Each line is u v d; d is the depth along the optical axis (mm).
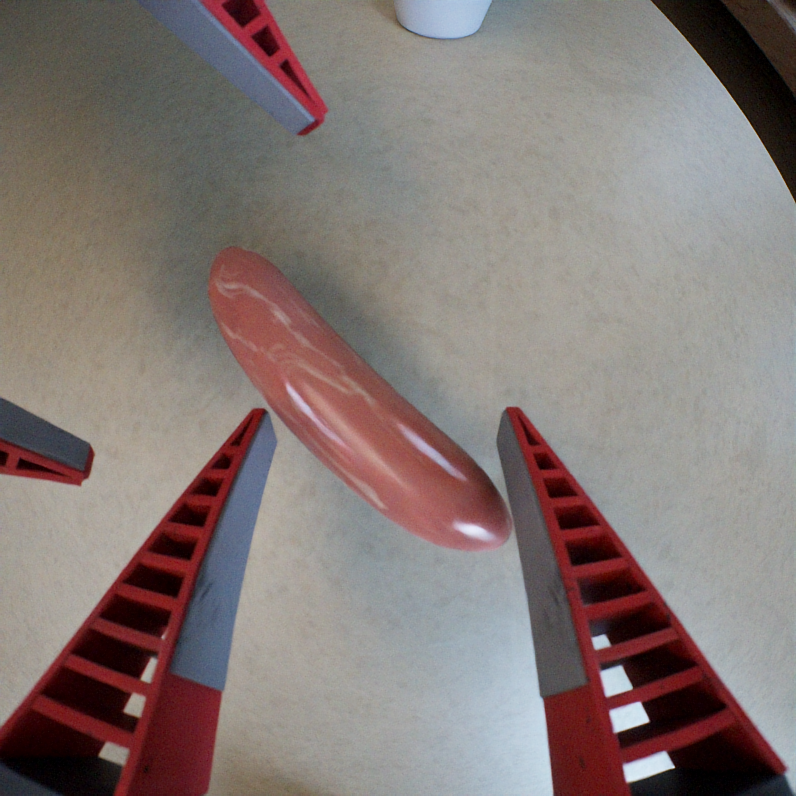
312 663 145
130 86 151
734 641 152
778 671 152
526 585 72
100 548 142
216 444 147
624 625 56
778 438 157
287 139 152
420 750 144
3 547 138
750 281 159
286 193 151
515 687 147
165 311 148
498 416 151
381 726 144
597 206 156
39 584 139
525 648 148
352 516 148
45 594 139
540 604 62
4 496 140
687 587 151
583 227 155
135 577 54
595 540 64
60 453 55
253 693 143
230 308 91
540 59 160
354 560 147
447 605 148
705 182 161
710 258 158
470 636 147
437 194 153
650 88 163
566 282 154
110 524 143
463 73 157
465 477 87
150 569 58
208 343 148
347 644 146
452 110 156
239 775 139
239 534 75
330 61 155
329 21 157
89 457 65
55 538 141
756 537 154
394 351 150
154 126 151
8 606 137
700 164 162
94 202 148
